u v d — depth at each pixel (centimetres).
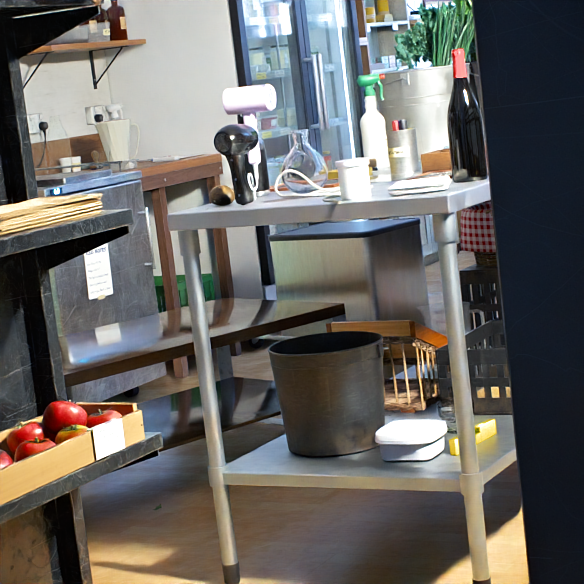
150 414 501.8
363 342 389.4
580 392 42.5
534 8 41.2
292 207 345.3
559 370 42.7
